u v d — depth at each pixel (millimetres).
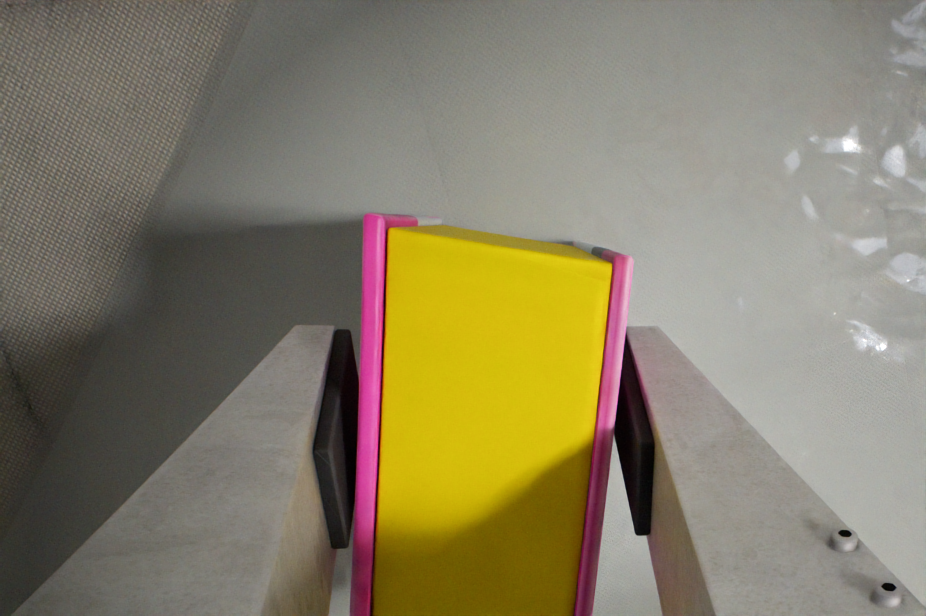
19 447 219
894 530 255
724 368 236
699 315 231
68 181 206
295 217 213
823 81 220
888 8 218
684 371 143
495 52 209
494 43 209
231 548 102
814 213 228
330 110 208
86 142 204
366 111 209
